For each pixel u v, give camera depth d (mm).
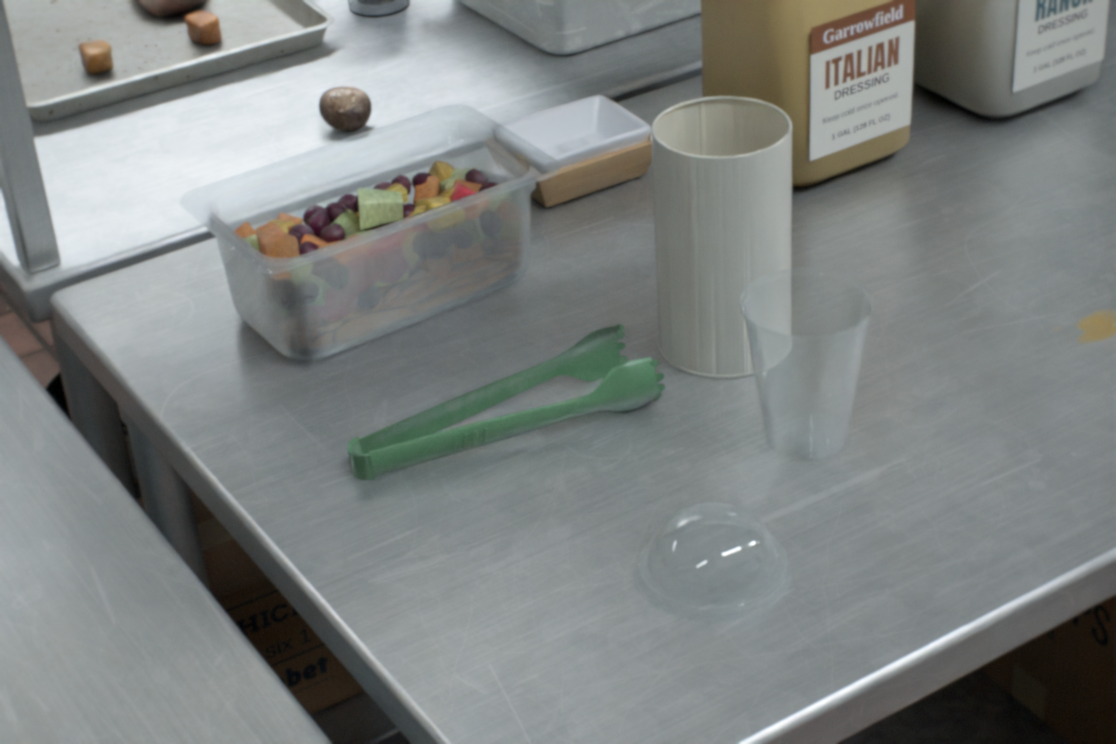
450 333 1538
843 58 1639
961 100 1790
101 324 1581
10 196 1617
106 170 1812
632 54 1959
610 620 1239
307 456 1409
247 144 1840
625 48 1973
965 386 1434
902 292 1549
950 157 1735
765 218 1399
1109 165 1705
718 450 1386
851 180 1710
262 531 1338
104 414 1783
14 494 1391
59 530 1353
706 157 1366
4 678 1227
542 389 1464
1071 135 1757
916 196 1679
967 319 1510
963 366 1456
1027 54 1745
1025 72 1754
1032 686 2044
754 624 1228
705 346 1450
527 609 1253
